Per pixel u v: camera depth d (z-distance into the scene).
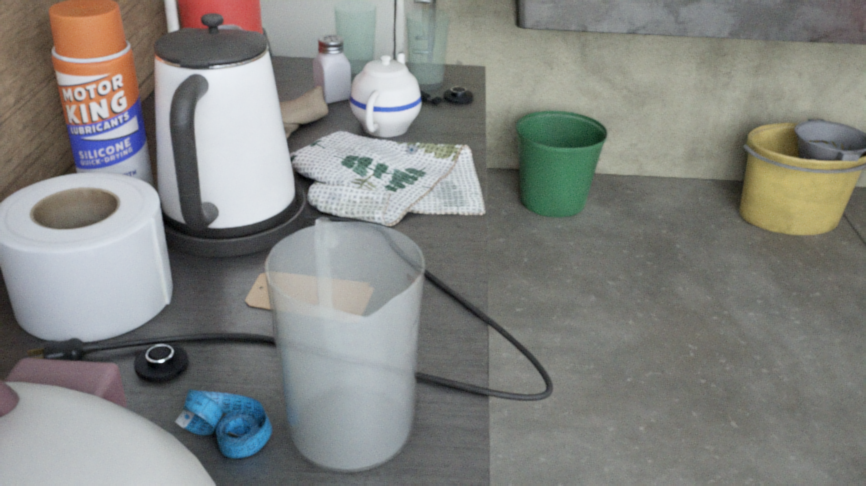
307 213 1.029
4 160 0.911
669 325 2.213
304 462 0.689
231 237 0.941
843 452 1.844
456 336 0.835
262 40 0.905
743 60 2.704
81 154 0.945
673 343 2.149
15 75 0.925
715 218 2.700
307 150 1.112
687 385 2.014
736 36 2.280
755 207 2.639
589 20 2.273
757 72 2.723
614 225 2.643
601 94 2.788
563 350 2.111
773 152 2.508
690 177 2.934
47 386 0.434
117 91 0.915
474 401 0.756
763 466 1.802
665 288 2.357
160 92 0.887
